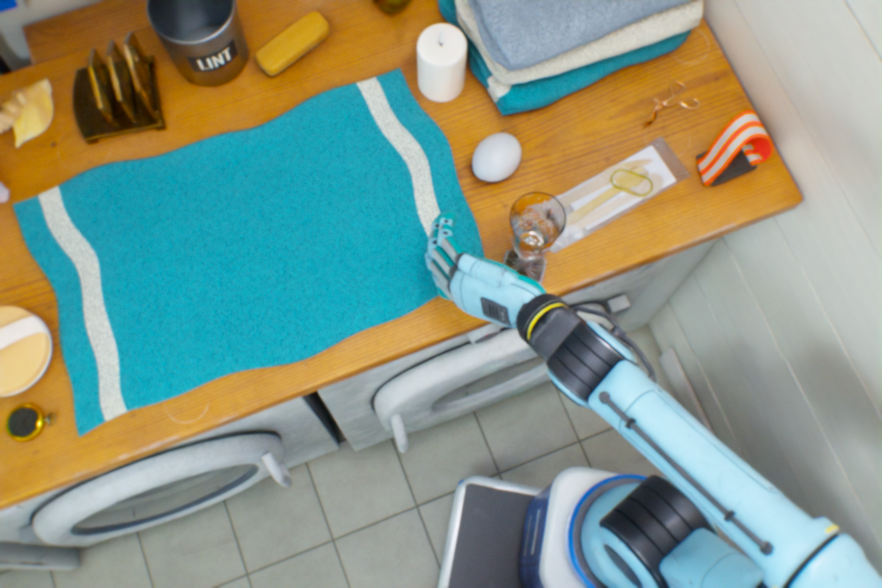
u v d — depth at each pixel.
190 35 1.391
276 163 1.326
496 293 1.051
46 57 1.383
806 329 1.459
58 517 1.462
